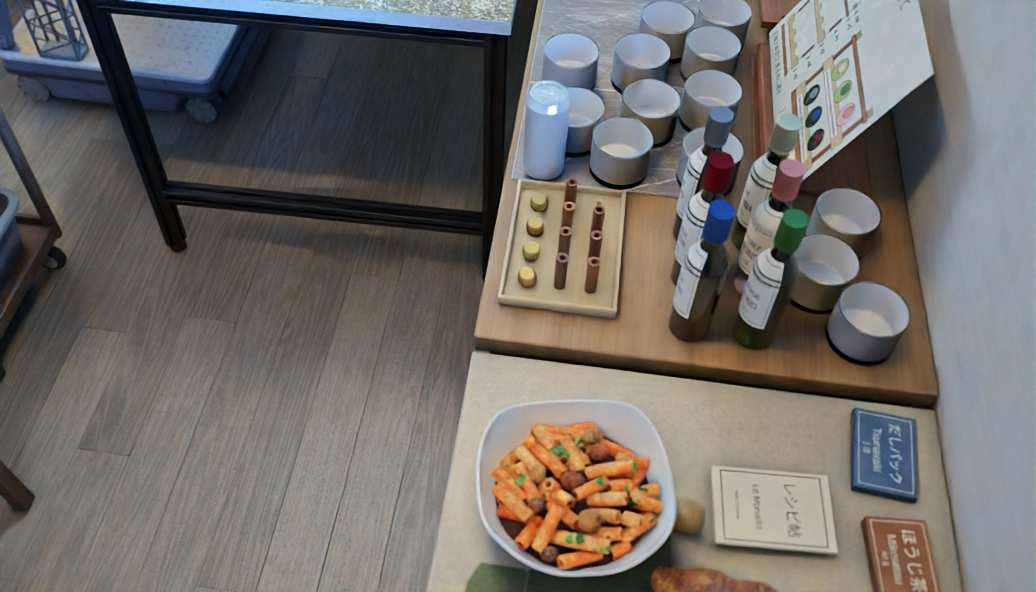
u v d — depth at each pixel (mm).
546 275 1444
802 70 1619
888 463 1273
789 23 1728
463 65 2993
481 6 1863
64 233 2543
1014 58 1234
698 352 1369
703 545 1213
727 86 1649
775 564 1199
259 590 1966
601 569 1136
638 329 1392
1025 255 1139
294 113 2846
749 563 1199
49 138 2762
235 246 2527
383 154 2747
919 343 1385
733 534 1203
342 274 2476
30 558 1999
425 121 2834
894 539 1203
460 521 1227
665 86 1622
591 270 1383
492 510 1189
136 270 2472
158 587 1966
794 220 1200
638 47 1722
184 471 2127
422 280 2469
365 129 2809
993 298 1211
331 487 2109
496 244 1486
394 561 2009
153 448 2160
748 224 1437
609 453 1247
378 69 2975
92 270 2469
